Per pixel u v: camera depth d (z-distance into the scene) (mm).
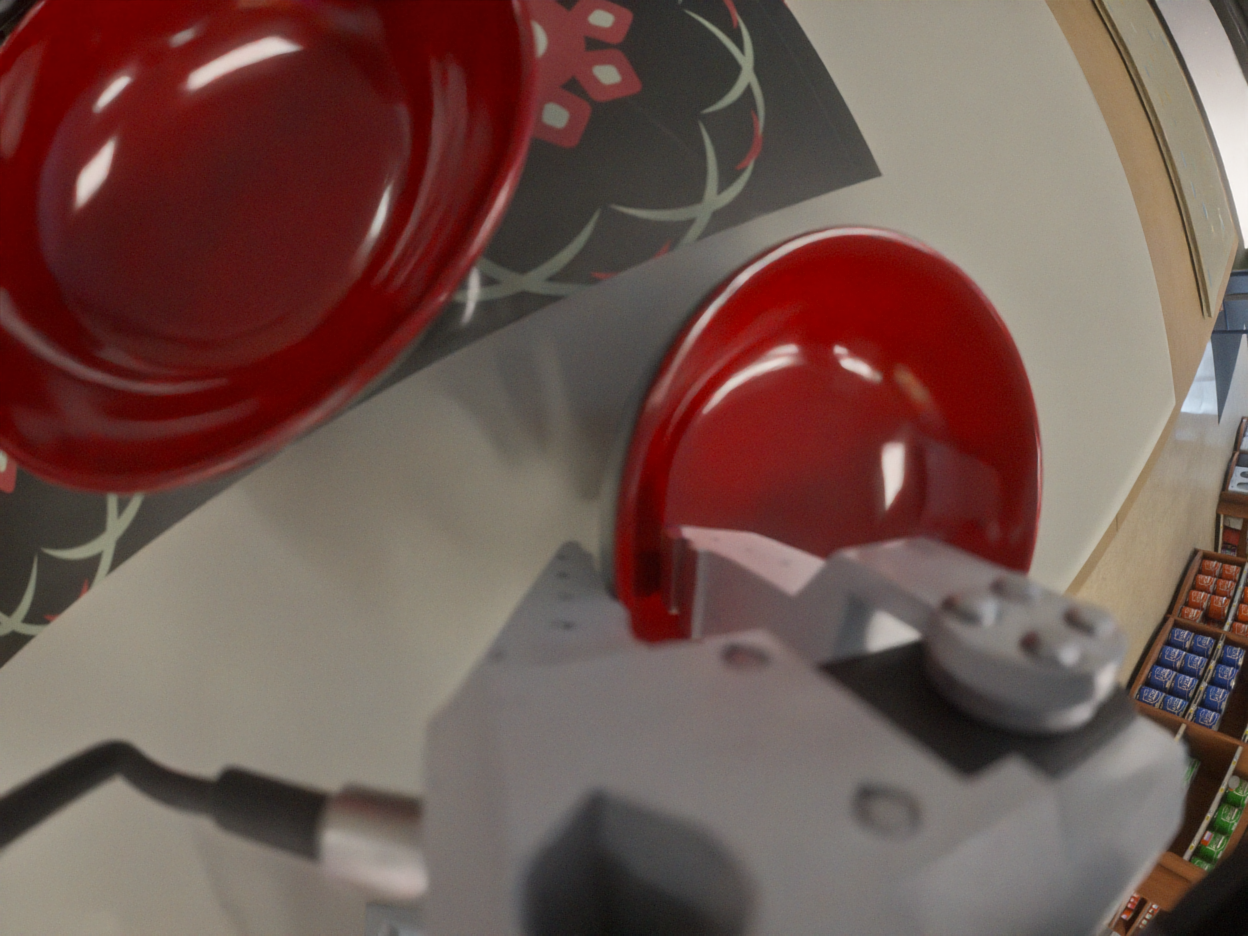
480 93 79
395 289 90
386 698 119
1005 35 174
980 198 168
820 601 65
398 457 115
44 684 85
